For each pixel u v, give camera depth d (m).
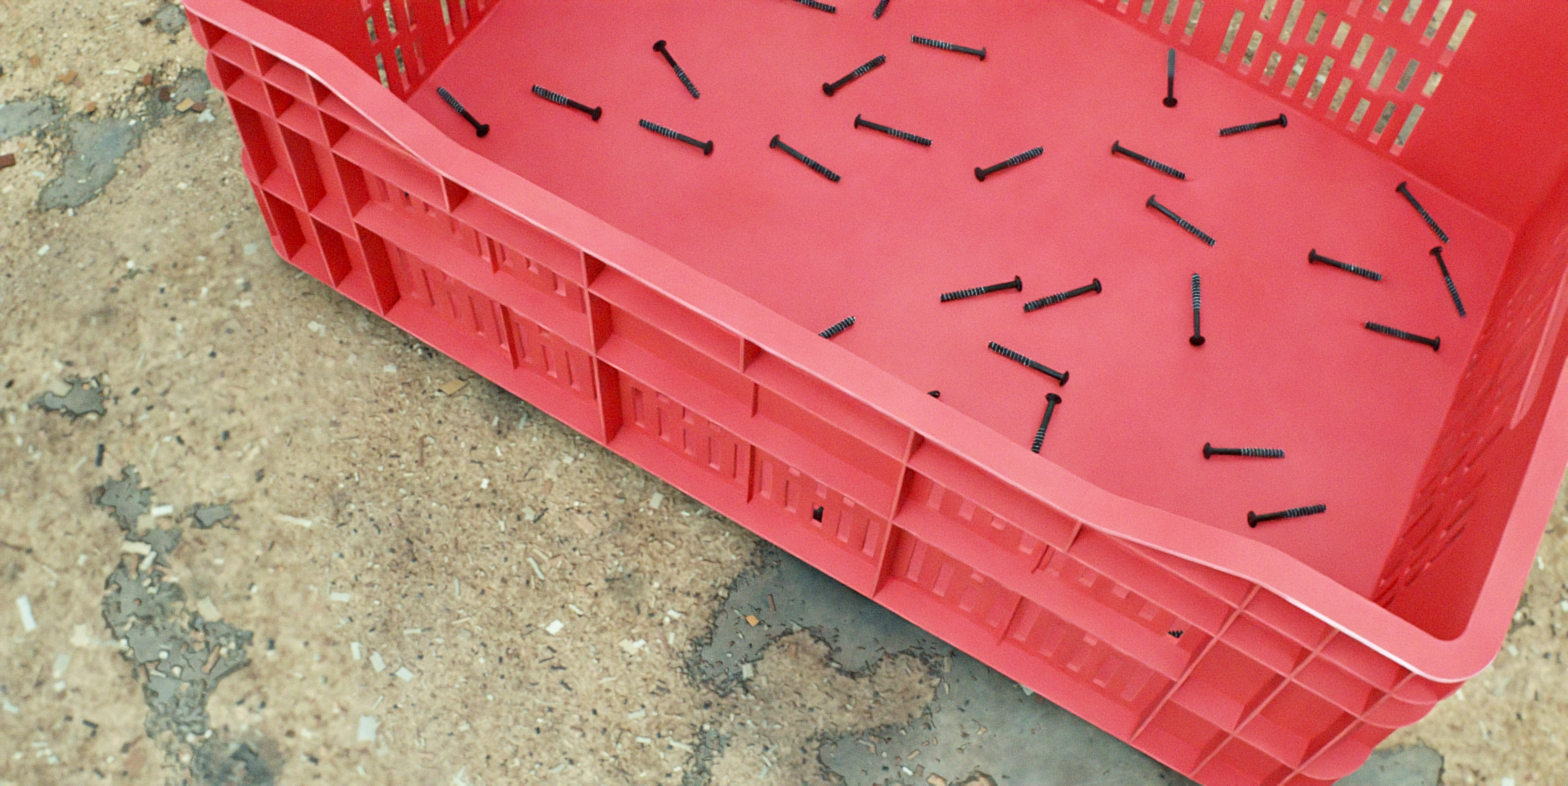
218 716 0.728
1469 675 0.535
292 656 0.743
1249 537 0.773
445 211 0.669
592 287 0.655
